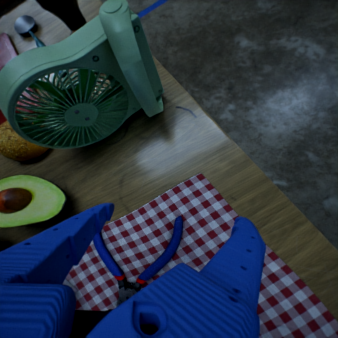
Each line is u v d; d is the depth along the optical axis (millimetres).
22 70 117
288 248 162
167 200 192
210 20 1124
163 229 187
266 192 176
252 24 1059
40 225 217
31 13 308
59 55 123
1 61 287
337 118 860
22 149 213
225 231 175
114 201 205
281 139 890
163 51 1144
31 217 185
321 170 827
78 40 126
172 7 1207
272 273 160
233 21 1089
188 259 176
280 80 954
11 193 181
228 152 191
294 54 970
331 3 990
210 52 1075
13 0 1569
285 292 155
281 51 988
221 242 173
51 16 295
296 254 160
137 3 1278
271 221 170
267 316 154
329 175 816
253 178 181
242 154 188
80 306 187
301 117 894
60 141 198
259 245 63
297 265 158
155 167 204
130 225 194
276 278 159
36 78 118
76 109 159
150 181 201
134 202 200
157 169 203
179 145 204
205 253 174
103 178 214
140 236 190
